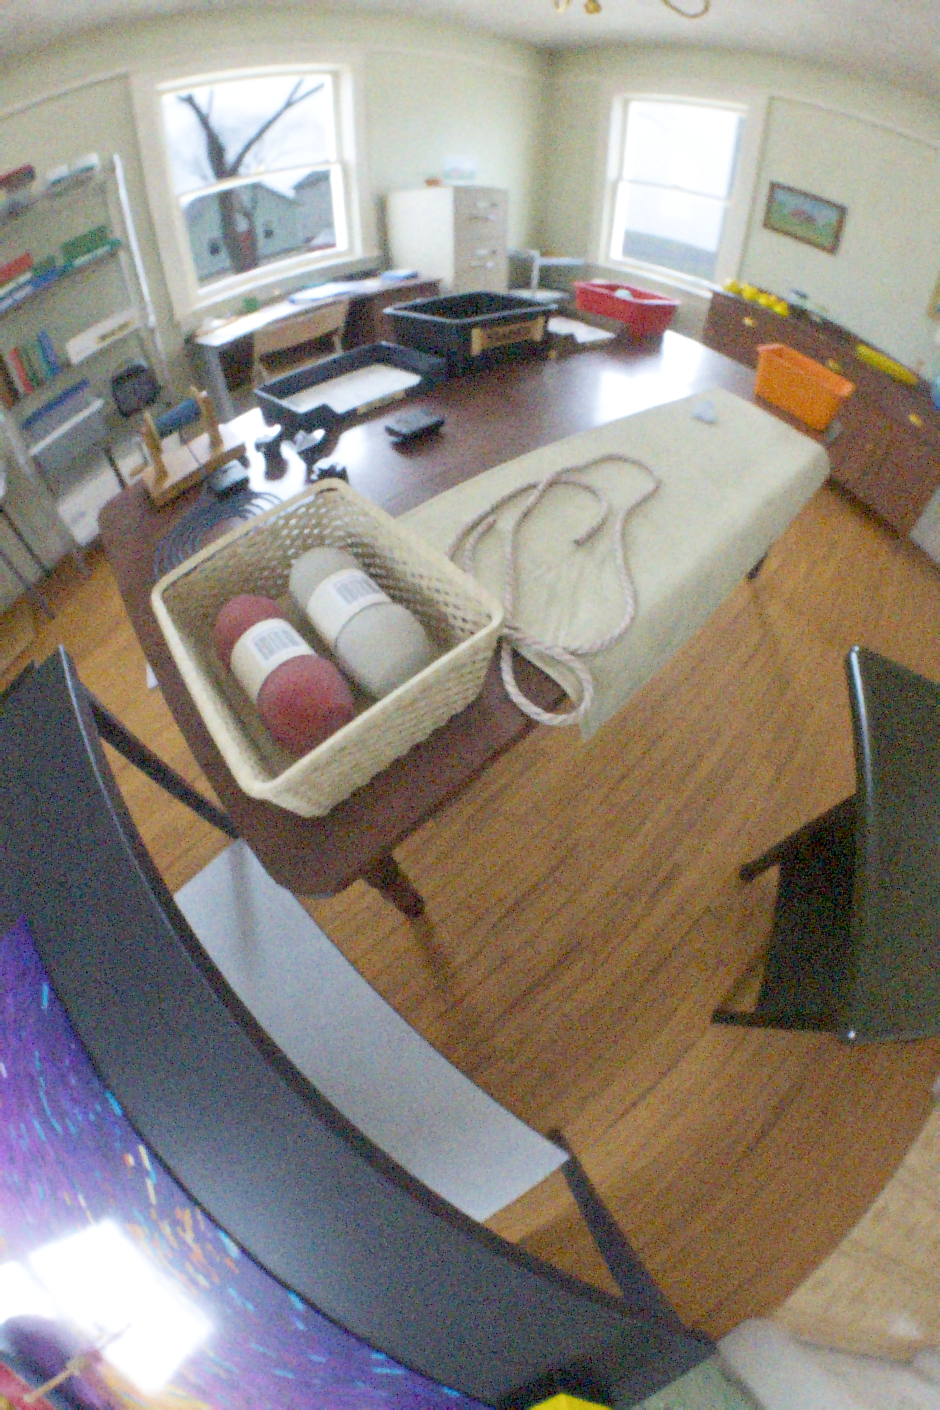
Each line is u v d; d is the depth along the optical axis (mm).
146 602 576
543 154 1618
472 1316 135
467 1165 622
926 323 1045
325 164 1154
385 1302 140
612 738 1330
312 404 839
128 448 1554
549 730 1341
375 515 474
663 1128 802
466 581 422
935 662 1523
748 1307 371
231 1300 112
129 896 302
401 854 1170
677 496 683
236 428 827
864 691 409
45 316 874
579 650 515
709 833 1194
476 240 1625
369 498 665
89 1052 225
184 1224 153
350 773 411
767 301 1507
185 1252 135
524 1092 877
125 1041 239
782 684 1430
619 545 602
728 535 642
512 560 582
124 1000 257
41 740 367
